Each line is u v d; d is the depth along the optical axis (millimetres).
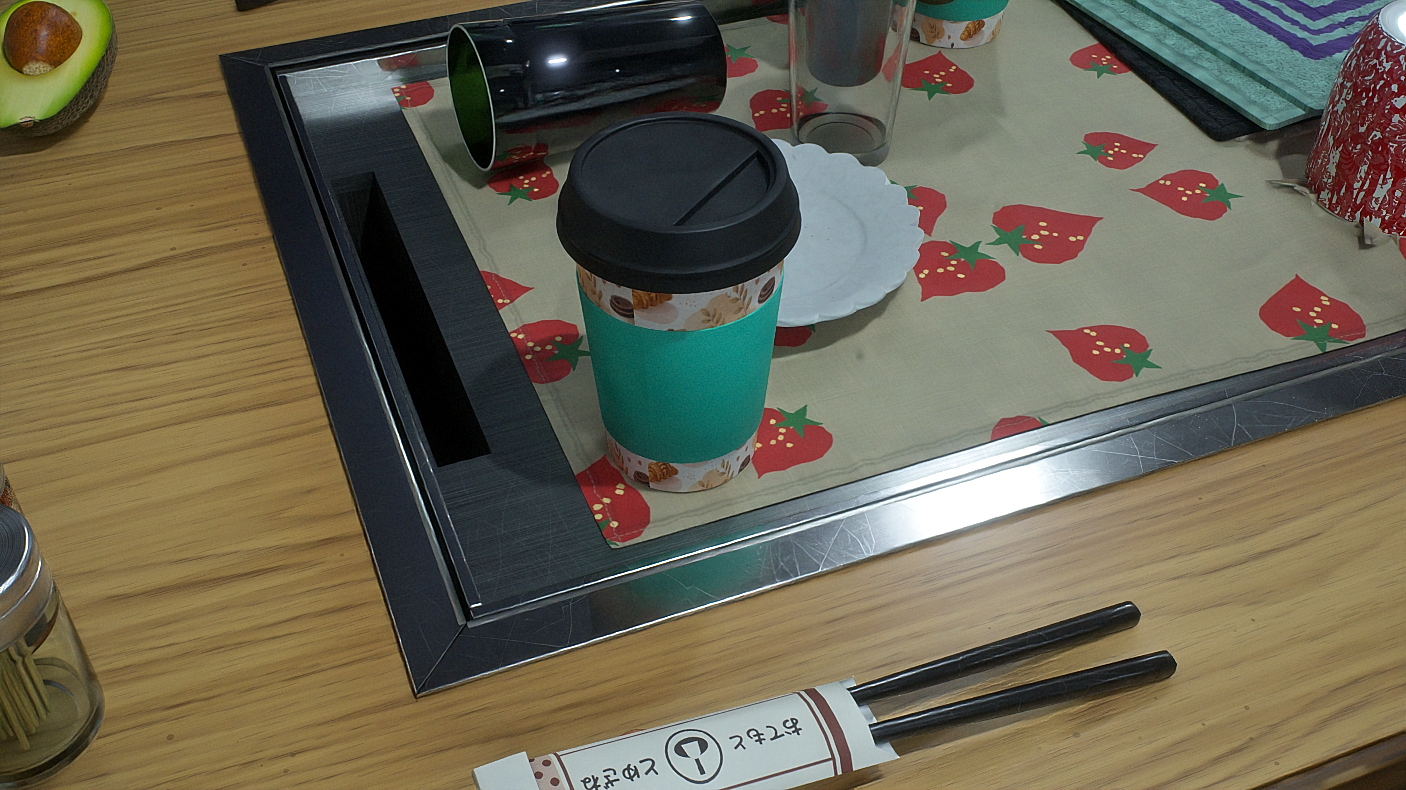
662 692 502
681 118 550
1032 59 855
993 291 691
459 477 598
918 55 858
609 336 538
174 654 512
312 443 592
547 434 617
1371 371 625
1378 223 722
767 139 538
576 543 571
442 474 599
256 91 791
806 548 547
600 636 516
